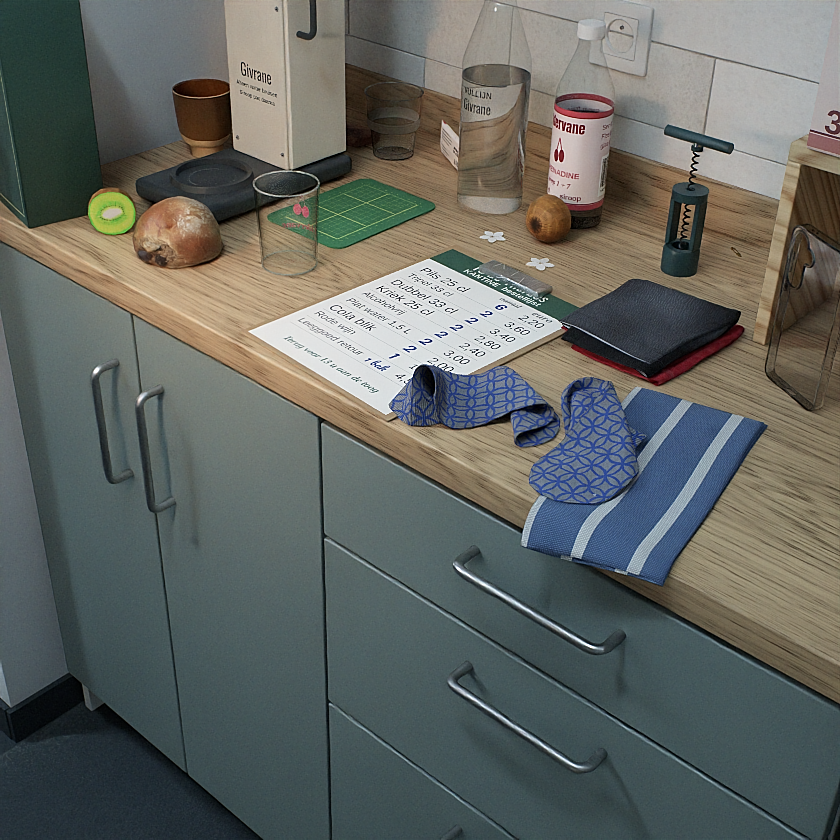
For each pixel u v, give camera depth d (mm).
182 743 1762
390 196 1559
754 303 1342
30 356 1595
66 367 1537
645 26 1454
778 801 983
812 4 1312
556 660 1104
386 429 1133
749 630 926
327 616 1345
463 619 1176
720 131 1448
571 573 1043
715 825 1046
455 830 1326
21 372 1633
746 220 1462
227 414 1320
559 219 1425
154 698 1765
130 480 1541
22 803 1862
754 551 984
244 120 1567
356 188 1578
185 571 1537
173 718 1746
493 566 1112
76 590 1803
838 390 1194
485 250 1439
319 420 1212
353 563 1268
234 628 1508
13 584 1838
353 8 1775
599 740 1108
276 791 1611
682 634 982
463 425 1124
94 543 1692
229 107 1628
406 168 1646
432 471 1111
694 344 1223
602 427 1100
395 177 1619
